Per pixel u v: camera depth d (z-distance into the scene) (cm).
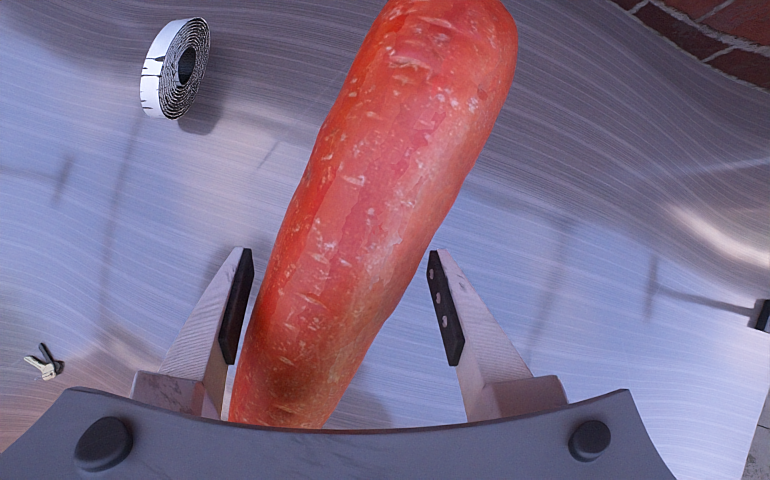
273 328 8.4
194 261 38.9
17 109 34.8
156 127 37.5
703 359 47.6
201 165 38.4
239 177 38.9
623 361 44.9
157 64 27.2
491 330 8.0
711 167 45.3
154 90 28.5
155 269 38.5
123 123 36.8
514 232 42.0
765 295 48.3
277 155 39.2
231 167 38.8
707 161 45.1
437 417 42.6
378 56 8.1
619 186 43.1
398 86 7.8
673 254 44.9
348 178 8.0
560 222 42.5
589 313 43.7
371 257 8.1
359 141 8.0
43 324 36.8
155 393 5.5
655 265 44.5
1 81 34.5
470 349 7.6
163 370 6.2
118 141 36.9
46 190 35.8
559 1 41.0
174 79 31.0
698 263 45.9
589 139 42.3
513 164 41.6
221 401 7.1
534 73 41.2
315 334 8.2
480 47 7.9
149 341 38.8
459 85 7.9
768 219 47.3
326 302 8.1
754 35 49.9
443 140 8.0
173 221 38.4
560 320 43.3
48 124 35.3
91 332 37.7
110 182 37.1
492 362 7.2
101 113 36.2
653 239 44.2
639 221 43.8
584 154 42.4
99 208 37.1
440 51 7.7
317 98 39.2
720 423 49.2
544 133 41.7
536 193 42.0
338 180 8.1
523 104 41.3
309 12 38.4
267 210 39.4
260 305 8.8
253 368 8.6
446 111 7.9
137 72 36.5
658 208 44.1
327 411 9.0
